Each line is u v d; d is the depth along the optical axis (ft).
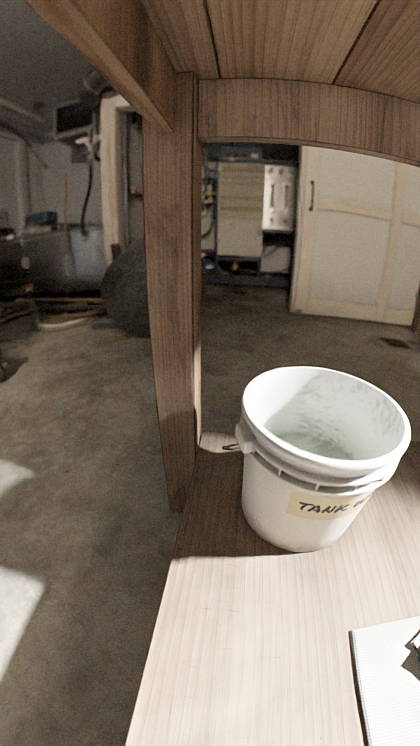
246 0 0.378
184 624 0.781
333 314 7.392
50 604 1.252
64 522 1.831
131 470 2.398
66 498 2.043
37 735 0.600
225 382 3.934
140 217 8.815
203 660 0.664
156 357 1.377
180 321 1.270
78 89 4.710
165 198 1.011
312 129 0.851
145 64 0.501
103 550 1.665
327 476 0.769
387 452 0.961
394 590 0.822
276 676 0.604
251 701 0.536
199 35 0.528
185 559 1.032
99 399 3.467
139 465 2.461
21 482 2.128
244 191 9.528
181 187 0.983
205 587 0.920
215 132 0.912
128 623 1.229
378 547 1.019
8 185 10.401
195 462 1.577
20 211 11.585
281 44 0.549
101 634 1.146
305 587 0.900
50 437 2.733
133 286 4.934
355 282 6.922
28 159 11.111
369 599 0.811
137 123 6.690
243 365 4.452
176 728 0.460
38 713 0.691
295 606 0.832
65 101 8.184
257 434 0.875
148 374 4.127
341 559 0.995
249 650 0.693
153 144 0.901
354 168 5.474
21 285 8.853
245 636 0.741
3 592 1.241
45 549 1.597
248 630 0.761
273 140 0.920
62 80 6.603
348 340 5.746
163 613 0.816
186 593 0.895
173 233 1.081
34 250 8.157
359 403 1.196
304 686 0.563
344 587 0.877
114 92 5.071
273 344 5.348
